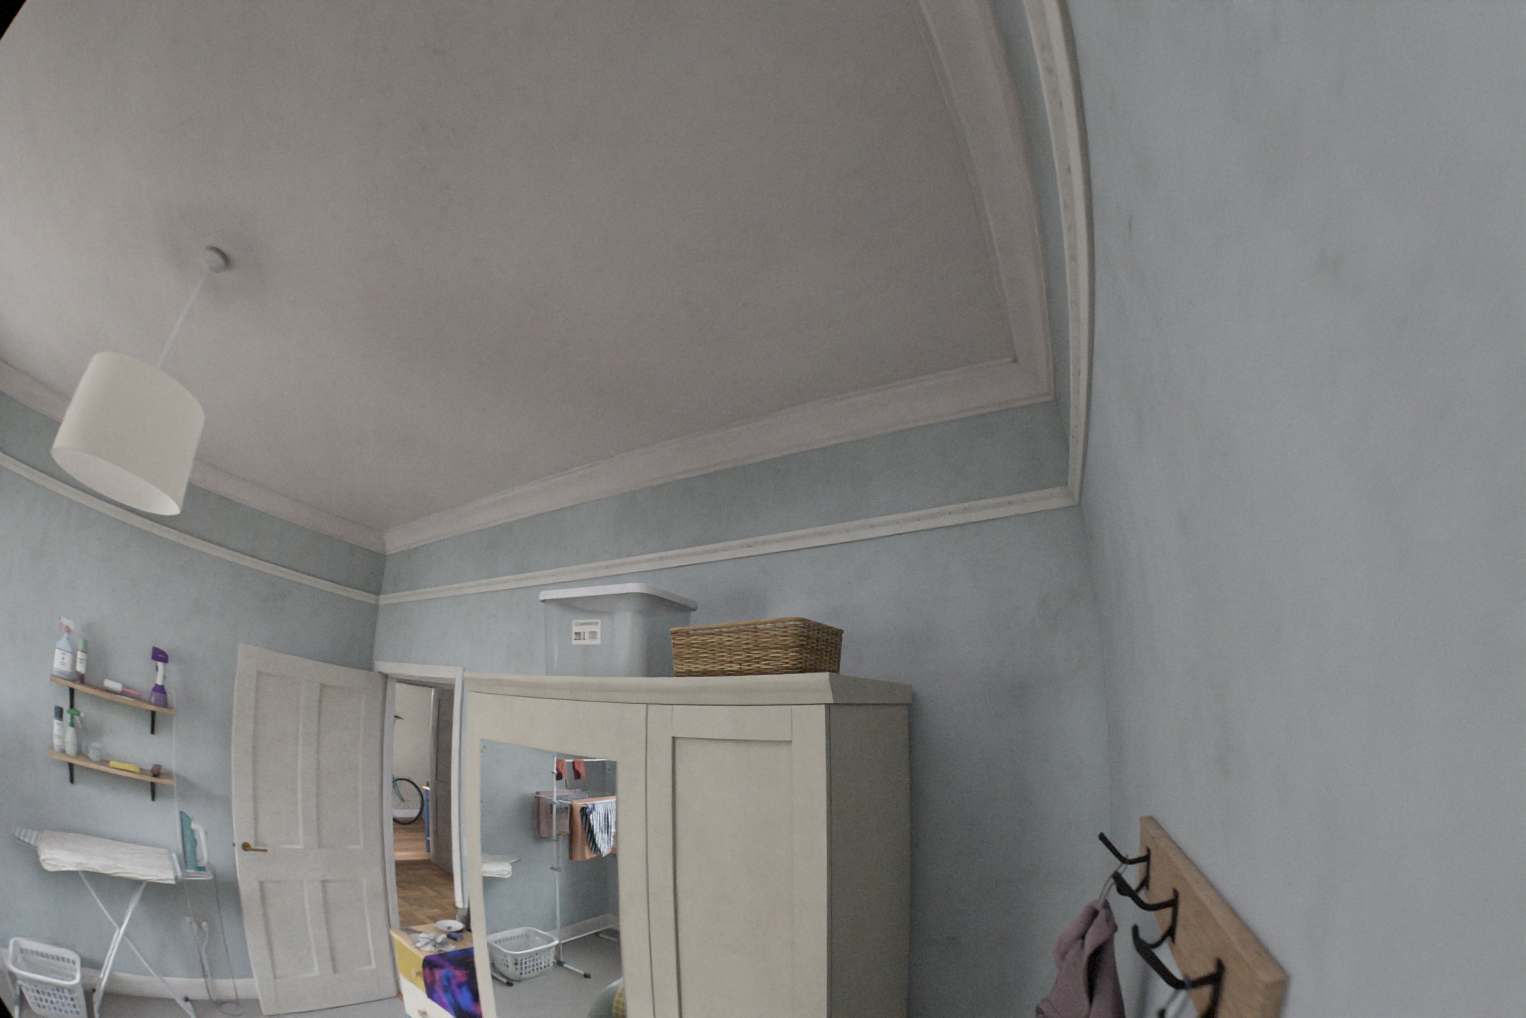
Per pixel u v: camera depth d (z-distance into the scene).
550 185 0.879
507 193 0.879
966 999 1.027
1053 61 0.350
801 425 1.729
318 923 1.676
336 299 1.053
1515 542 0.056
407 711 6.717
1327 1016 0.093
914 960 1.126
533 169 0.836
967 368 1.474
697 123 0.786
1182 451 0.403
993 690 1.291
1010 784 1.195
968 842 1.189
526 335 1.306
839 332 1.353
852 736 0.969
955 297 1.213
